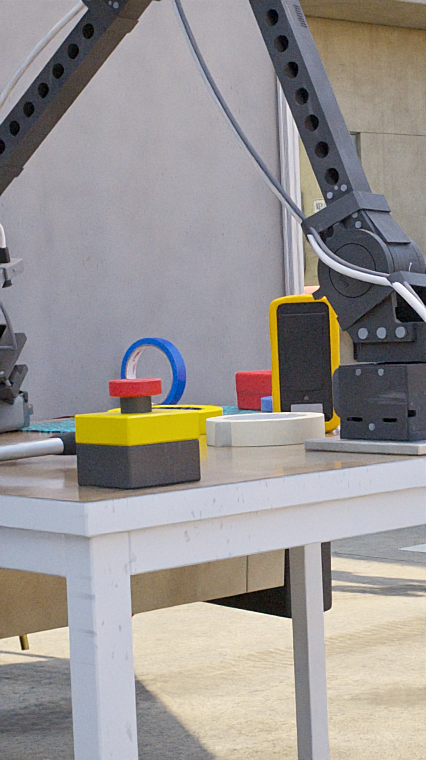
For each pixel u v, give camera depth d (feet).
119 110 7.346
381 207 5.039
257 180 7.876
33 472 4.652
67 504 3.907
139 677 15.407
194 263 7.652
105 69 7.299
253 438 5.229
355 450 4.859
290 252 7.923
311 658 7.884
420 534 24.176
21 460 5.062
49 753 12.847
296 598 7.910
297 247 7.947
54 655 16.565
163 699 14.491
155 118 7.522
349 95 29.233
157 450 4.146
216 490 4.123
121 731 3.964
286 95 5.123
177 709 14.106
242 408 7.055
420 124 30.439
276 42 5.202
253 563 8.308
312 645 7.888
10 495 4.084
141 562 4.005
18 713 14.190
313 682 7.893
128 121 7.381
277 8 5.124
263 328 7.899
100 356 7.301
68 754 12.795
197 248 7.659
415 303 4.742
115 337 7.334
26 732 13.527
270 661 15.849
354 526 4.495
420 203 30.438
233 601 8.817
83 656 3.951
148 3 5.499
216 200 7.720
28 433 6.240
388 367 4.833
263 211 7.904
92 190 7.274
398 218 30.054
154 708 14.174
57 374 7.165
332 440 4.940
